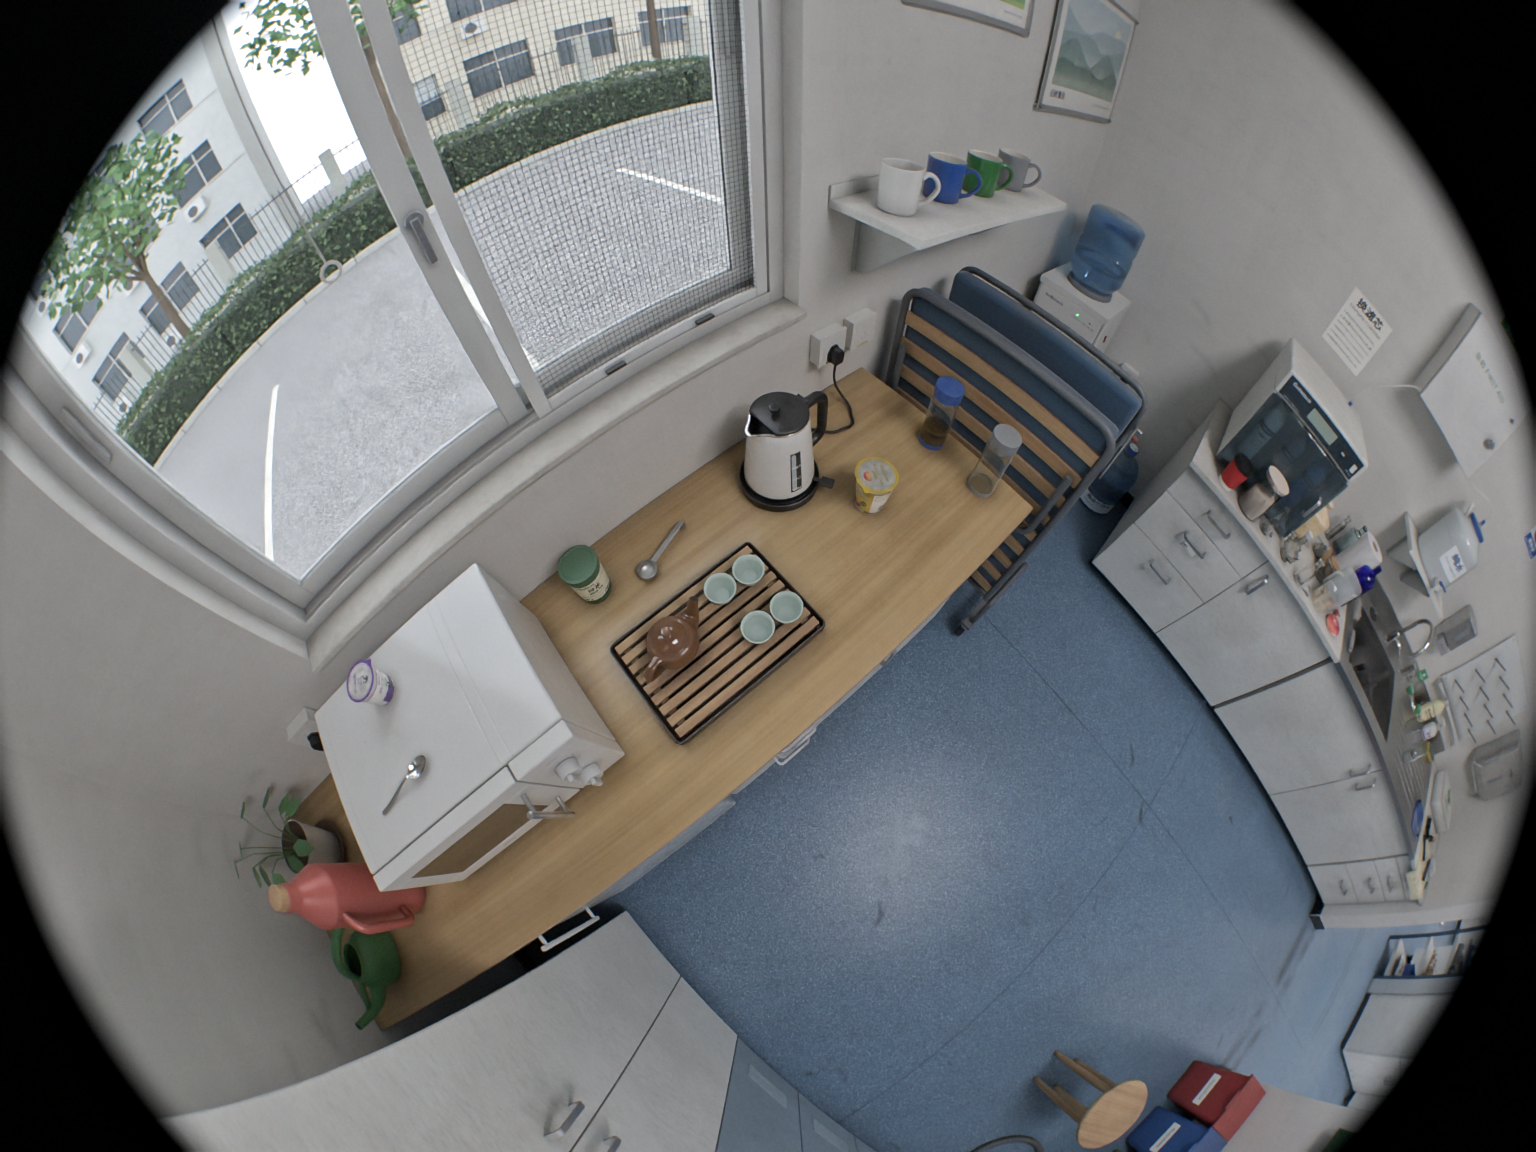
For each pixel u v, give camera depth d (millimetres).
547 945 789
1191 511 1262
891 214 683
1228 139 546
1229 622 1305
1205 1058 907
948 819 1570
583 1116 485
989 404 1044
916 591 985
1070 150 929
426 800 583
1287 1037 746
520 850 798
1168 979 1170
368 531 670
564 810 757
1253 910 1200
